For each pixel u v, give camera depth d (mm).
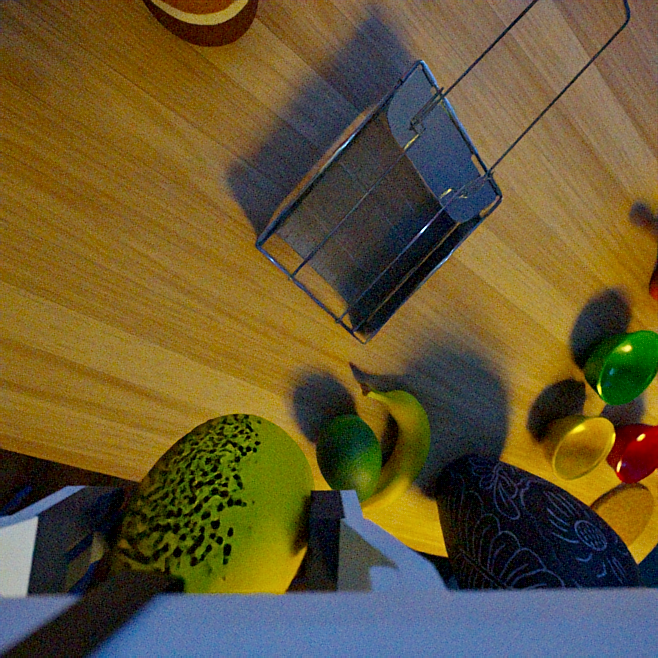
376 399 307
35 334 215
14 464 1048
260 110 207
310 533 67
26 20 167
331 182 232
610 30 249
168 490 66
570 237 303
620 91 268
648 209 317
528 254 297
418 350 301
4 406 225
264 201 225
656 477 495
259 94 204
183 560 56
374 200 244
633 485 478
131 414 250
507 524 249
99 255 210
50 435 239
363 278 263
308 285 253
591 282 329
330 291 259
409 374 307
